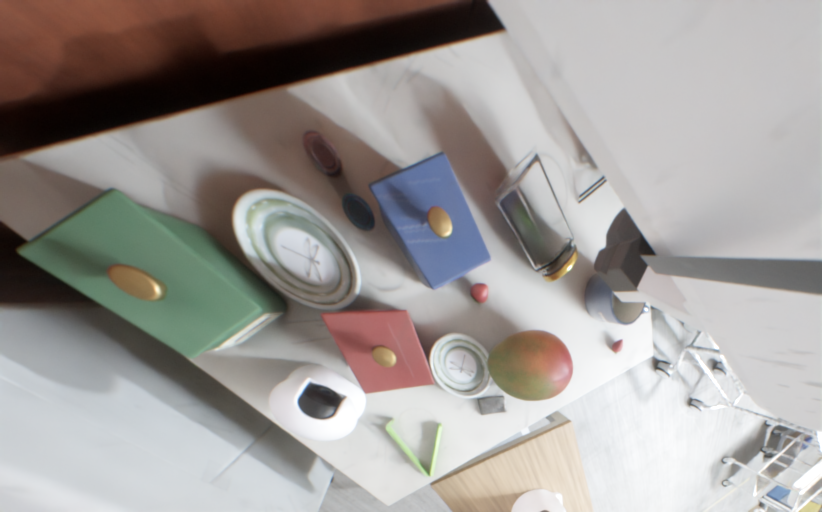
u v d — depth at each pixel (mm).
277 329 310
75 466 235
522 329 439
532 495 717
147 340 362
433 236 264
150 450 291
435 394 428
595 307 440
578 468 773
